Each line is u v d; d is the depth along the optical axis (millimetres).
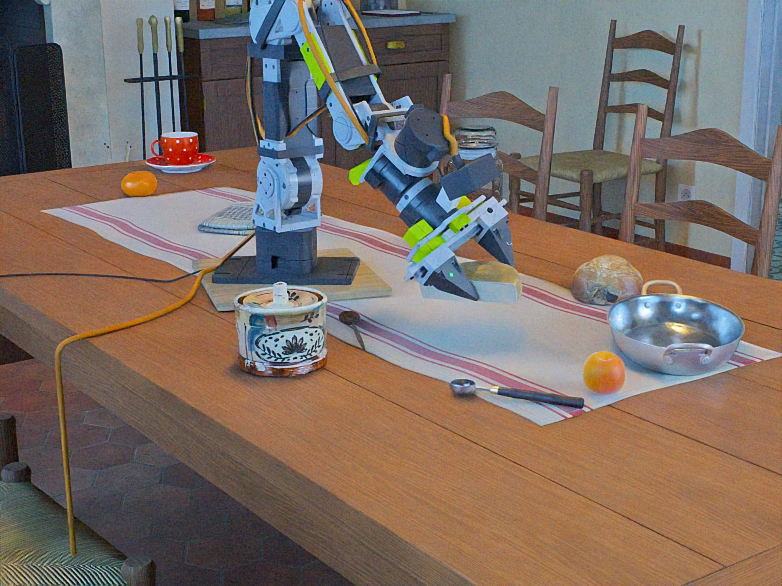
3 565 1763
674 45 4572
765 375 1554
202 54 4920
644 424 1407
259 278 1913
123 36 4651
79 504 2997
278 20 1800
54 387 3756
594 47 5048
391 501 1226
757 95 4448
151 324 1778
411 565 1150
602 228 5163
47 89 4392
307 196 1904
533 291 1909
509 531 1164
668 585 1067
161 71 4765
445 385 1532
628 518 1189
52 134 4438
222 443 1427
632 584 1069
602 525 1173
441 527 1173
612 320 1678
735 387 1514
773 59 4431
